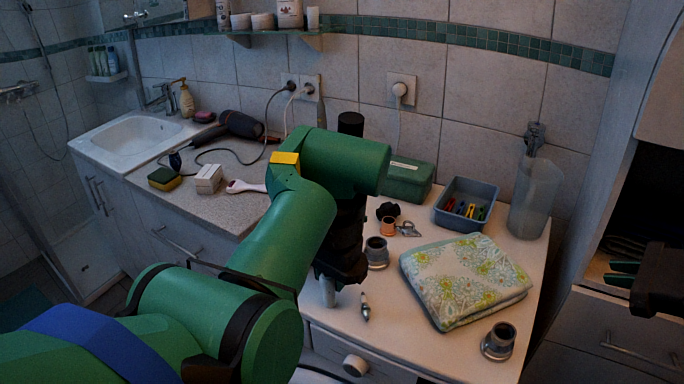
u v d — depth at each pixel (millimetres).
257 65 1185
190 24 1255
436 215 806
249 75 1226
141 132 1554
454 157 978
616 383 635
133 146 1523
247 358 202
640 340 560
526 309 600
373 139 1092
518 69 768
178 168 1031
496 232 794
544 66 729
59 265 1435
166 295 238
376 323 602
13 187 1181
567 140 780
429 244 700
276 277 296
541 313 844
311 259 344
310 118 1179
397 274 700
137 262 1449
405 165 911
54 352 127
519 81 782
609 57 631
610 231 637
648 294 366
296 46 1067
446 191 863
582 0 606
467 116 900
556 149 807
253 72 1210
